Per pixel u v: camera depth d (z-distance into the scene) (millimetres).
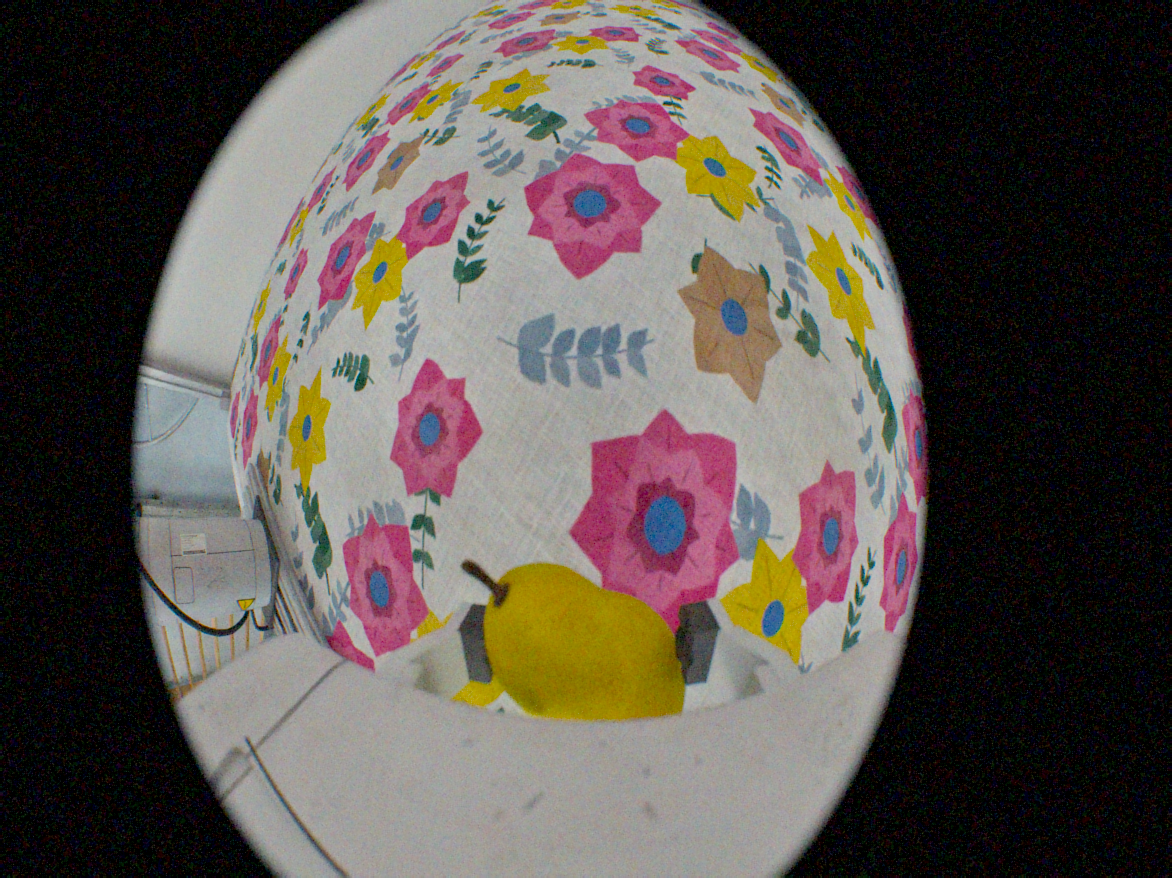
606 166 173
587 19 192
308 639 60
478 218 200
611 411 165
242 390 342
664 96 159
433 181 220
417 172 230
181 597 98
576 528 167
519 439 179
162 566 78
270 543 227
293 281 296
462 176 210
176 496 527
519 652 66
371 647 206
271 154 219
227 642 1003
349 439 222
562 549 168
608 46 179
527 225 187
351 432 222
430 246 211
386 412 210
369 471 212
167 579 82
